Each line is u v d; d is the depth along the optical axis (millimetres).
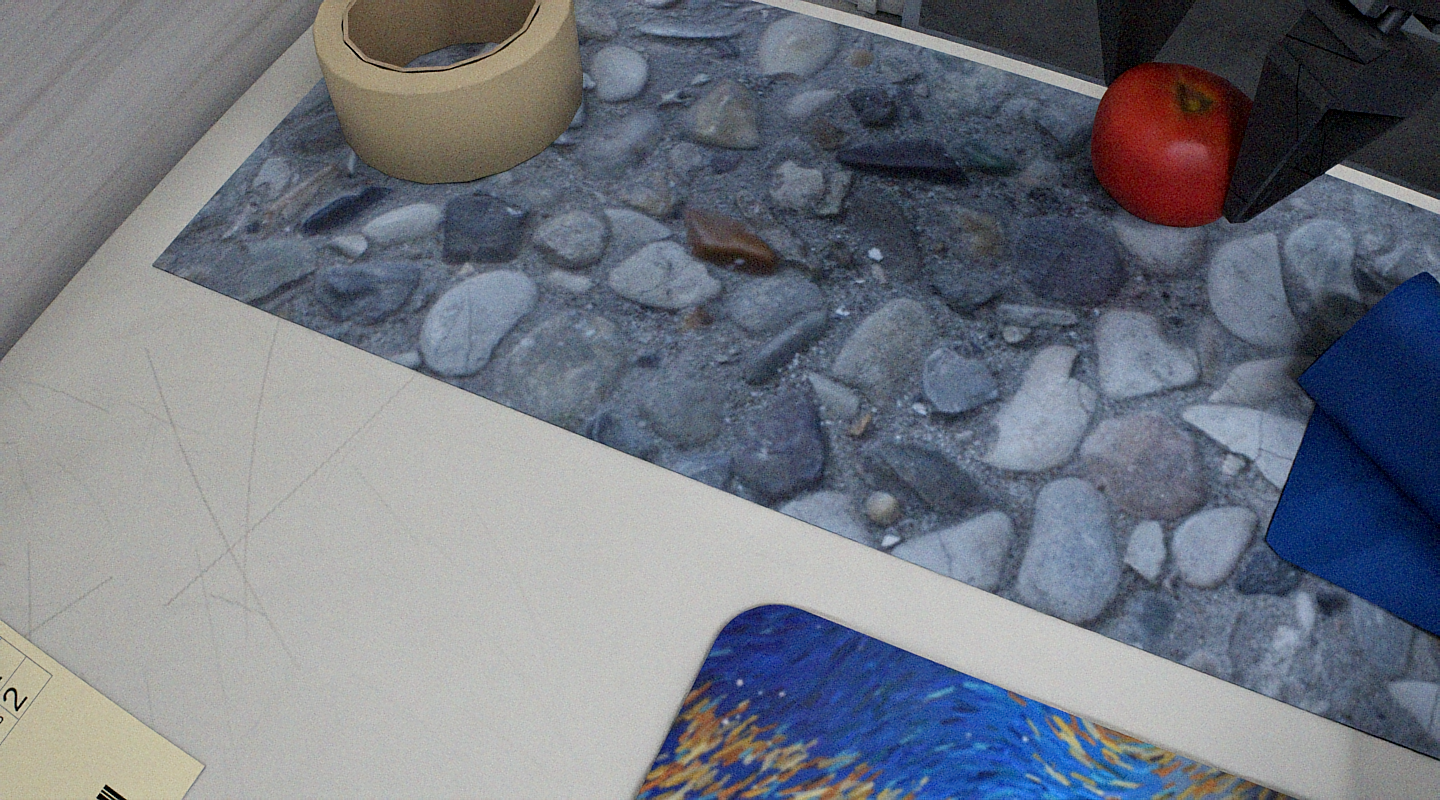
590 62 495
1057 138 461
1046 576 355
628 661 346
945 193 445
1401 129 1440
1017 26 1612
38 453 394
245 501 380
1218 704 330
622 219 443
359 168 465
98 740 333
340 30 441
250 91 498
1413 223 432
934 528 366
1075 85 481
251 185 463
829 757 323
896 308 415
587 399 398
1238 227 432
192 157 476
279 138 478
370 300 426
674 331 412
